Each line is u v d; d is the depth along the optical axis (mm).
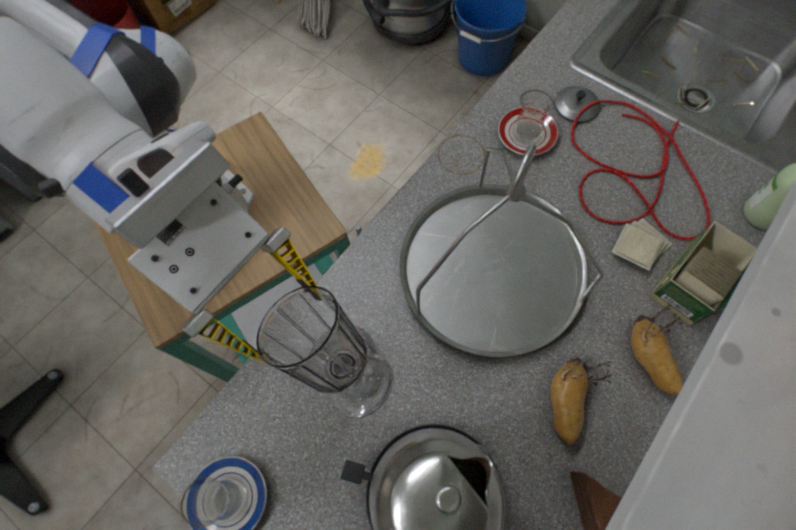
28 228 1906
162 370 1687
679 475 256
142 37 692
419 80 2171
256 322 1489
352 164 2004
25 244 1880
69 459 1580
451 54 2228
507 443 725
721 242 801
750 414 267
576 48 1023
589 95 956
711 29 1255
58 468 1570
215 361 1128
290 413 745
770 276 298
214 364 1127
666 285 758
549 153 922
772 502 251
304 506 696
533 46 1026
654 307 804
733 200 879
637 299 809
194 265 464
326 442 729
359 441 729
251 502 690
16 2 482
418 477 449
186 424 1617
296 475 712
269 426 738
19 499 1506
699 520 248
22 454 1587
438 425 714
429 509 437
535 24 2169
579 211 874
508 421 737
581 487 660
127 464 1572
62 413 1635
